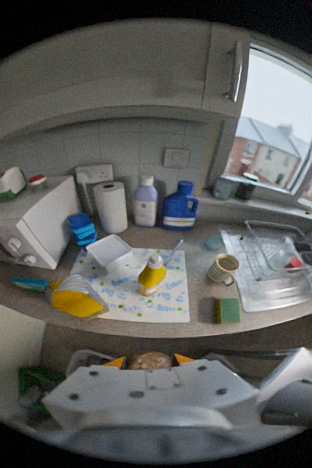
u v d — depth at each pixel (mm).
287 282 502
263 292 468
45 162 474
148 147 467
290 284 494
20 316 695
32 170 494
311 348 748
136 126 393
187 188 509
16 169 328
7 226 275
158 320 389
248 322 383
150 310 411
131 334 350
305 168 515
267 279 485
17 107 96
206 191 700
